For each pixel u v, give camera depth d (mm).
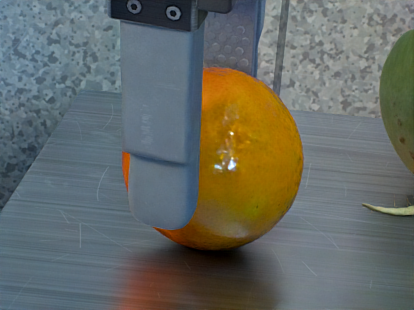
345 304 346
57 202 407
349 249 388
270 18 559
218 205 346
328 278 363
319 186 449
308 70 566
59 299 332
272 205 354
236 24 378
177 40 296
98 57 571
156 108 311
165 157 319
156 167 327
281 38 562
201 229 352
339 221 413
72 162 451
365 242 396
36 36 569
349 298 350
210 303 338
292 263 372
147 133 316
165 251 373
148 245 376
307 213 418
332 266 373
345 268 372
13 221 386
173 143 315
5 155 590
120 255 366
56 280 344
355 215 421
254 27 377
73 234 380
